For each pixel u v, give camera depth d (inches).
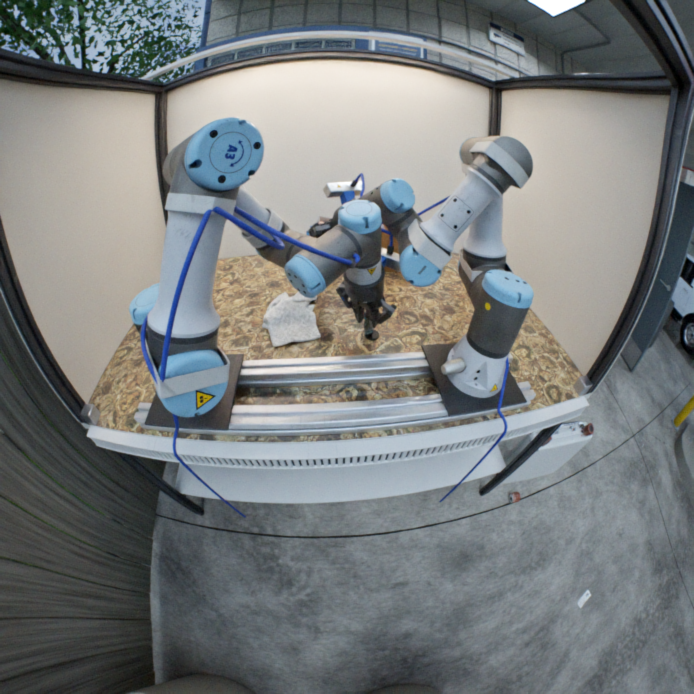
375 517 38.34
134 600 14.68
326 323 27.17
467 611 22.84
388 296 31.27
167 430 16.79
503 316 14.39
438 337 25.86
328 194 19.67
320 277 13.61
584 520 29.60
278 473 35.49
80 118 7.36
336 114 27.45
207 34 21.54
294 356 23.58
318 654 18.24
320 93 24.88
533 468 36.30
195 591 24.13
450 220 13.08
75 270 15.42
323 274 13.69
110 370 21.09
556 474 40.00
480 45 25.19
